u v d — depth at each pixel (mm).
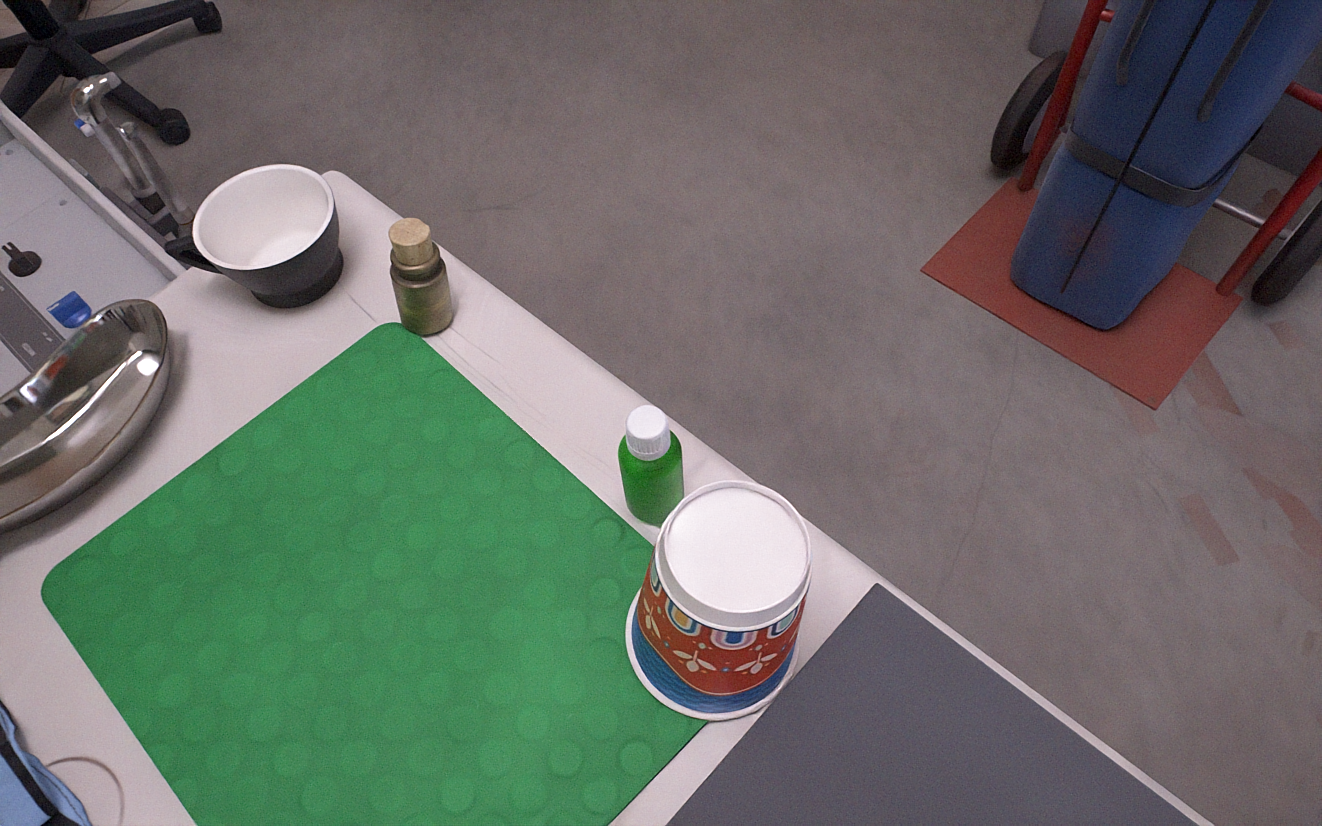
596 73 1794
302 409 571
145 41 1928
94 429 575
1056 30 1682
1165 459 1318
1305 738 1124
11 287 856
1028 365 1408
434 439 555
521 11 1903
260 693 484
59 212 902
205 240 585
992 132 1655
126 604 514
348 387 578
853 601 495
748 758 442
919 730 444
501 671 483
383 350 590
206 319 617
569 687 477
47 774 473
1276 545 1245
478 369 584
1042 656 1190
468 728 469
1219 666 1171
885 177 1616
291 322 612
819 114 1702
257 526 533
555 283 1540
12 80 1720
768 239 1561
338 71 1843
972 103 1694
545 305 1519
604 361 1457
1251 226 1516
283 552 524
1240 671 1167
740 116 1711
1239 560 1238
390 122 1760
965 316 1460
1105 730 1141
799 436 1371
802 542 397
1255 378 1375
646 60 1804
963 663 459
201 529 534
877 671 459
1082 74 1704
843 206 1588
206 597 513
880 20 1824
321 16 1935
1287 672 1163
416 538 524
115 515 547
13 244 855
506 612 499
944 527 1286
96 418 579
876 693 454
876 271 1514
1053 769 432
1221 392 1366
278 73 1852
